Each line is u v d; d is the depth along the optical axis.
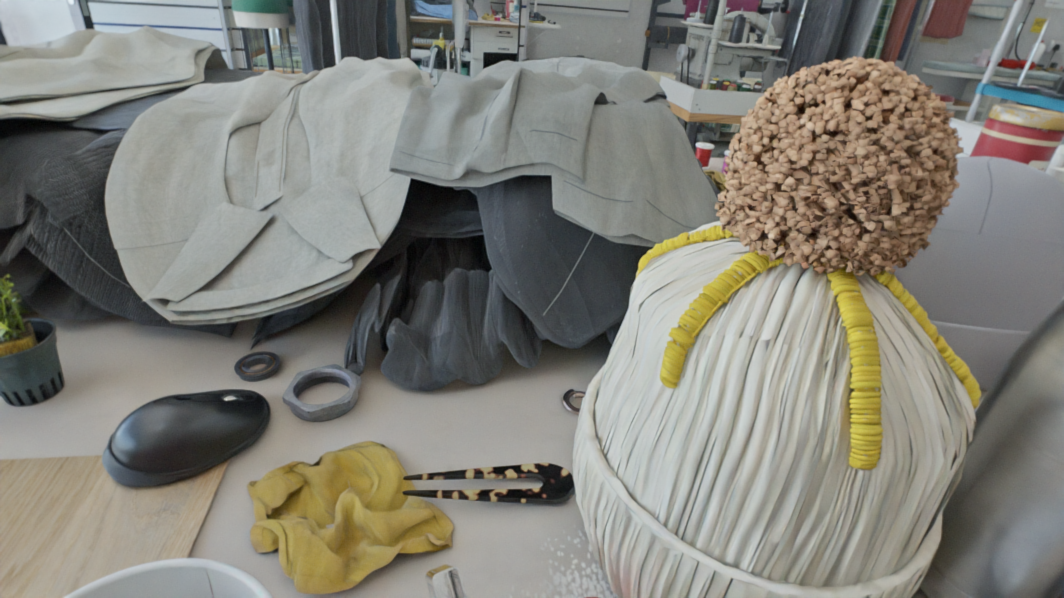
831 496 0.208
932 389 0.207
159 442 0.329
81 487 0.331
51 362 0.391
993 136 0.646
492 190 0.424
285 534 0.300
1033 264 0.436
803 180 0.205
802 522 0.215
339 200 0.444
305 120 0.494
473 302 0.459
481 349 0.444
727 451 0.218
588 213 0.384
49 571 0.284
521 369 0.475
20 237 0.434
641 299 0.263
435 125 0.426
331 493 0.342
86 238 0.452
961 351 0.473
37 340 0.406
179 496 0.332
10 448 0.356
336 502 0.339
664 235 0.392
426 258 0.506
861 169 0.193
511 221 0.413
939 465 0.206
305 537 0.295
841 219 0.209
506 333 0.442
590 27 3.843
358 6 2.332
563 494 0.353
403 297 0.509
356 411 0.414
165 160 0.474
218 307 0.415
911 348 0.211
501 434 0.404
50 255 0.435
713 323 0.228
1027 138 0.620
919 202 0.197
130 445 0.327
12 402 0.389
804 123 0.201
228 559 0.302
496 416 0.421
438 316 0.455
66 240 0.443
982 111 4.066
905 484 0.206
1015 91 1.411
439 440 0.394
